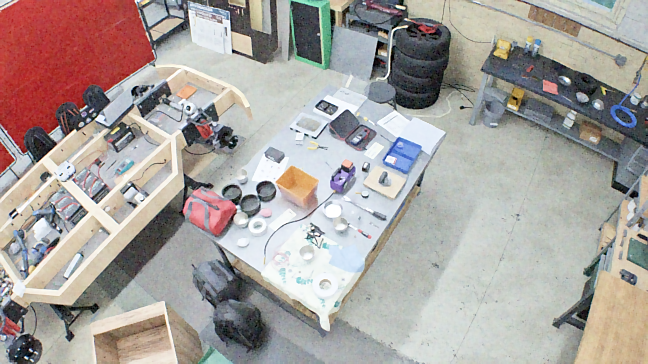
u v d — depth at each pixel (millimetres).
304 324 3169
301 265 2561
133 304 3295
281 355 3009
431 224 3715
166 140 3504
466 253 3500
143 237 3744
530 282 3266
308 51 5201
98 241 3059
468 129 4480
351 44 4932
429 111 4690
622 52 3376
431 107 4733
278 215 2812
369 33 4789
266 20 5266
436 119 4600
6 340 2333
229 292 3045
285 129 3348
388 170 3025
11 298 2507
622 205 3099
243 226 2728
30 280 2623
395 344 3025
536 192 3878
